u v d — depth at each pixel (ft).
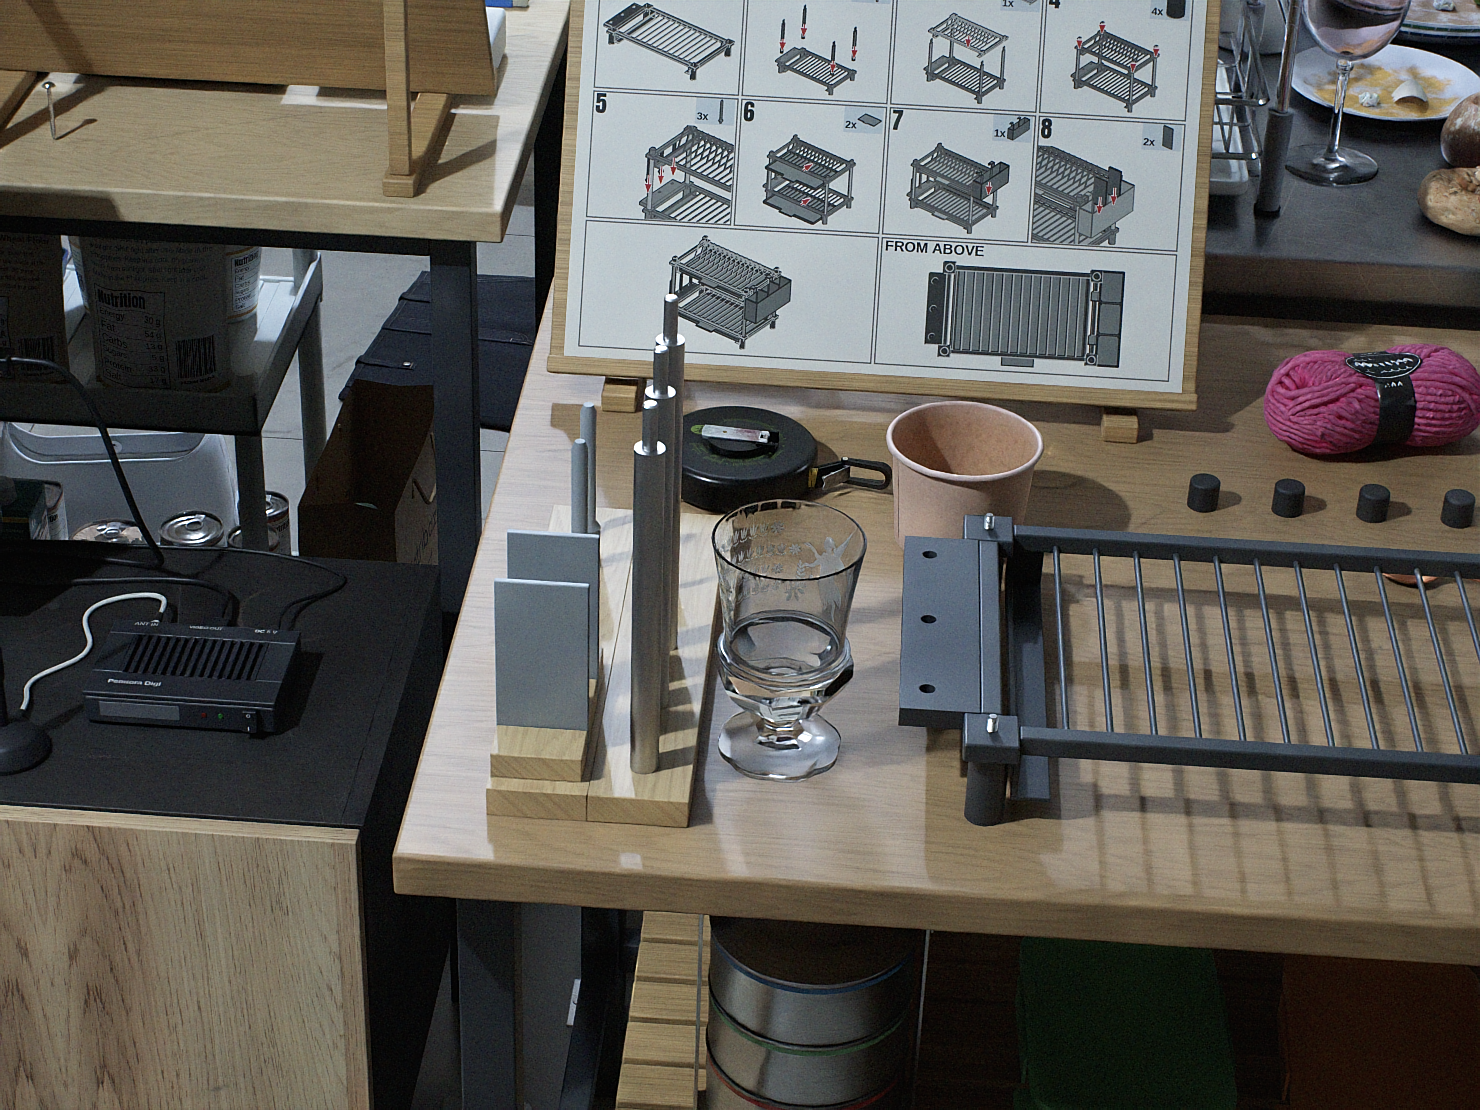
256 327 9.073
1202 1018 5.960
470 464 7.314
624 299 6.259
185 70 7.290
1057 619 5.290
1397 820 5.063
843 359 6.244
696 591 5.527
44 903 6.450
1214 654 5.504
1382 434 6.120
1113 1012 5.973
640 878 4.875
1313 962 6.134
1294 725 5.307
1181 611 5.326
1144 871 4.913
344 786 6.461
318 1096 6.713
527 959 8.479
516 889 4.906
